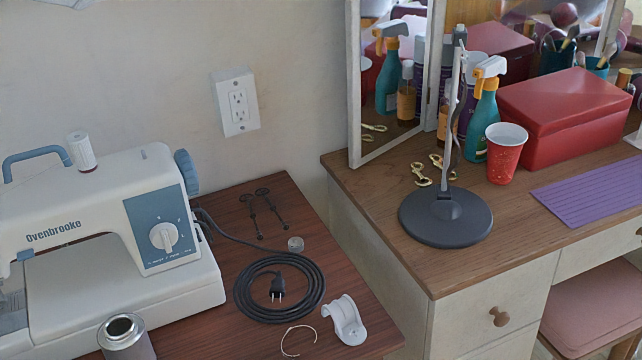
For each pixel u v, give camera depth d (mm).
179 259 939
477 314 1094
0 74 943
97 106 1040
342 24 1160
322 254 1075
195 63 1074
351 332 924
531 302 1158
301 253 1079
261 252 1086
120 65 1018
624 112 1235
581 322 1299
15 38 924
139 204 849
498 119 1221
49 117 1014
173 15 1009
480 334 1141
